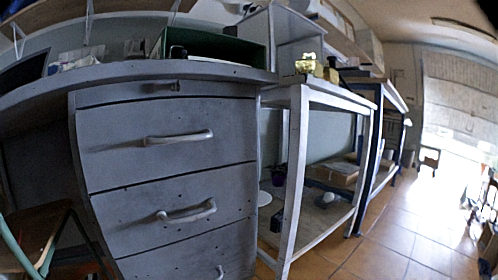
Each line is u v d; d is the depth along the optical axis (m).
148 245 0.324
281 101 0.886
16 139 0.311
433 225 0.863
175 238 0.358
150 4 0.484
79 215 0.629
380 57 1.633
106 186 0.252
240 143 0.390
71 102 0.187
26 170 0.379
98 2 0.313
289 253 0.533
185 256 0.384
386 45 2.156
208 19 0.719
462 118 1.569
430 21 0.811
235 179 0.408
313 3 0.789
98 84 0.202
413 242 0.768
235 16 0.790
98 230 0.267
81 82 0.163
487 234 0.368
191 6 0.581
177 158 0.318
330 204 0.830
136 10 0.496
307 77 0.344
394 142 2.696
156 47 0.270
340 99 0.491
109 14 0.431
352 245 0.865
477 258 0.358
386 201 1.324
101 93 0.216
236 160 0.396
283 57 0.912
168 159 0.309
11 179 0.318
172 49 0.330
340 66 0.823
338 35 1.052
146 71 0.217
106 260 0.720
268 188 1.101
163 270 0.358
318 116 1.462
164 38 0.225
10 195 0.309
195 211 0.370
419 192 1.447
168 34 0.249
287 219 0.493
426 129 2.662
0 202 0.282
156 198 0.313
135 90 0.251
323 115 1.505
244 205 0.446
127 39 0.546
